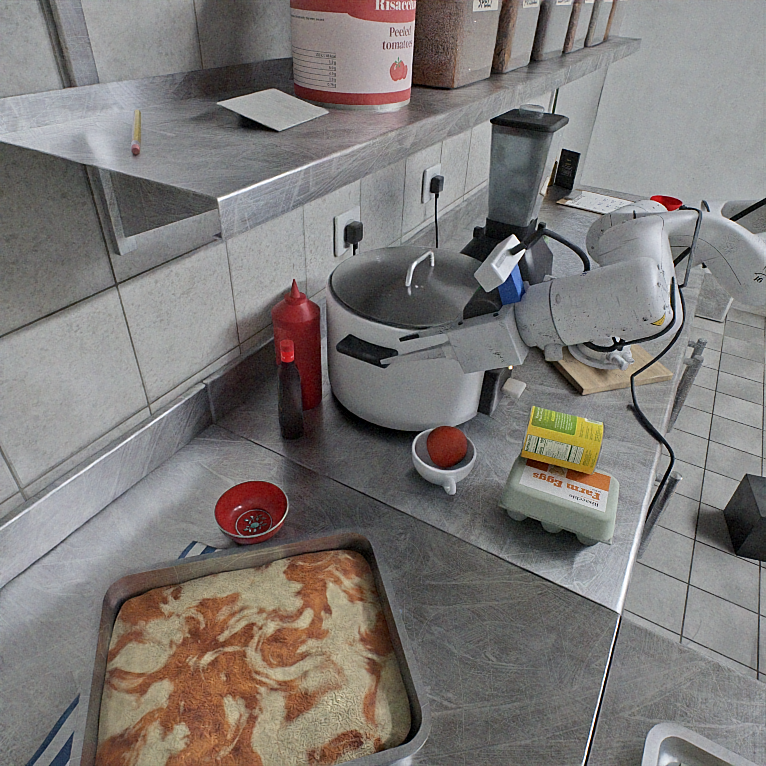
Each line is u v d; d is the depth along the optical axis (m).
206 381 0.915
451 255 1.020
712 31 2.552
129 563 0.731
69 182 0.623
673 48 2.650
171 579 0.664
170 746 0.515
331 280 0.933
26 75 0.551
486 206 1.855
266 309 1.015
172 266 0.791
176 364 0.861
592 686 0.628
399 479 0.872
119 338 0.751
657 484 2.129
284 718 0.550
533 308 0.605
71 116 0.585
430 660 0.645
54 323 0.662
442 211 1.588
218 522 0.745
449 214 1.597
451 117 0.726
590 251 0.967
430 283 0.909
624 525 0.817
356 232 1.137
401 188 1.324
